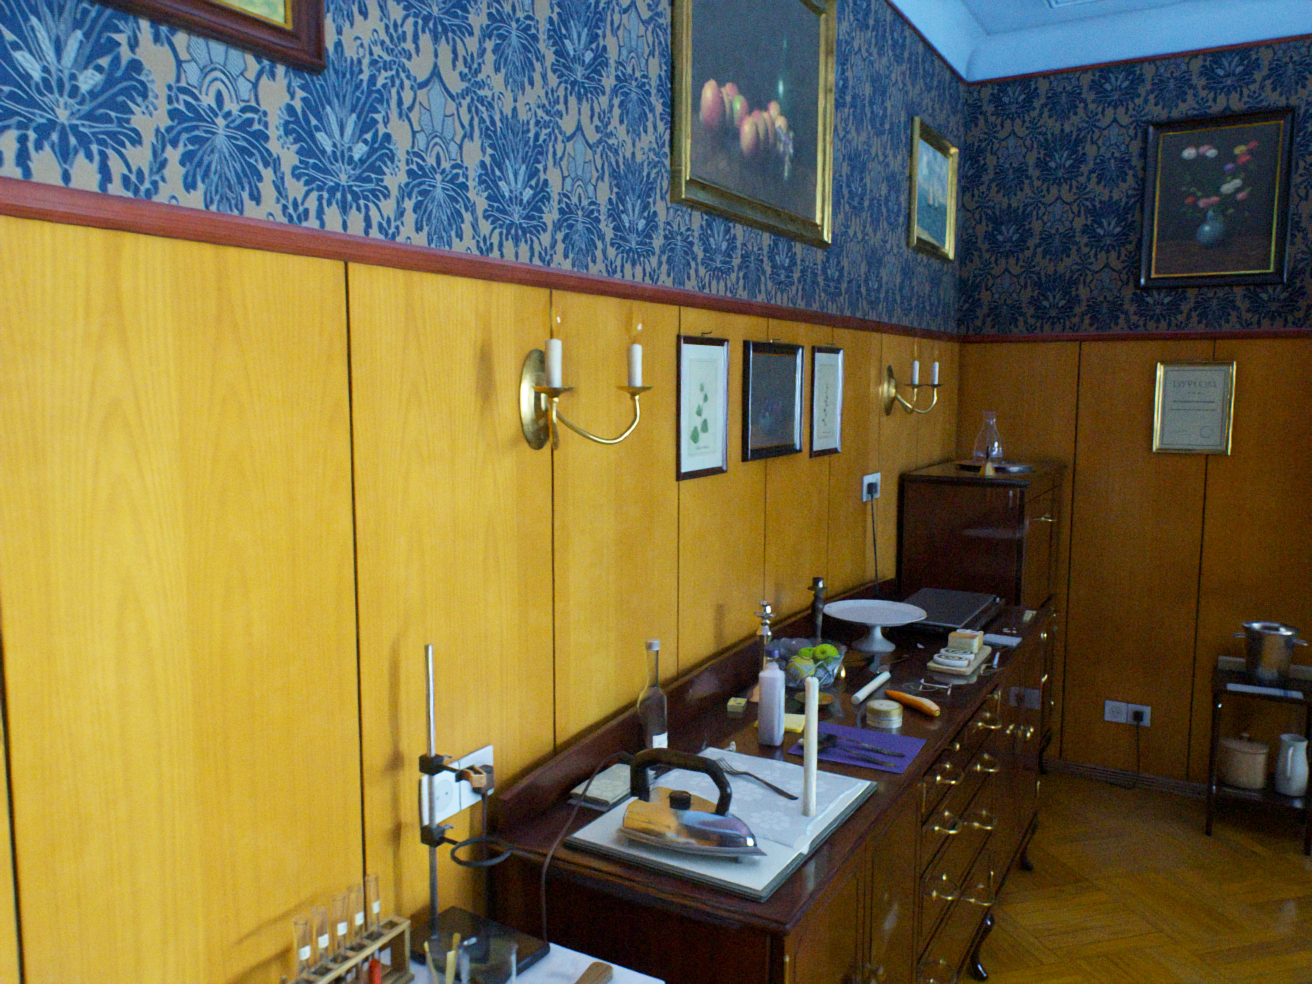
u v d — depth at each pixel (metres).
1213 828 3.815
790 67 2.696
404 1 1.488
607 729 1.976
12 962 1.063
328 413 1.385
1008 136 4.239
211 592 1.243
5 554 1.032
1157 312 4.028
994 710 2.733
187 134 1.200
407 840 1.570
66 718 1.097
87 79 1.095
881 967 1.829
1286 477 3.850
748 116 2.494
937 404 4.137
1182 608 4.067
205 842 1.256
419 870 1.598
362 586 1.458
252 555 1.291
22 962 1.077
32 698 1.064
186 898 1.238
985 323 4.356
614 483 2.030
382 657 1.501
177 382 1.187
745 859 1.593
